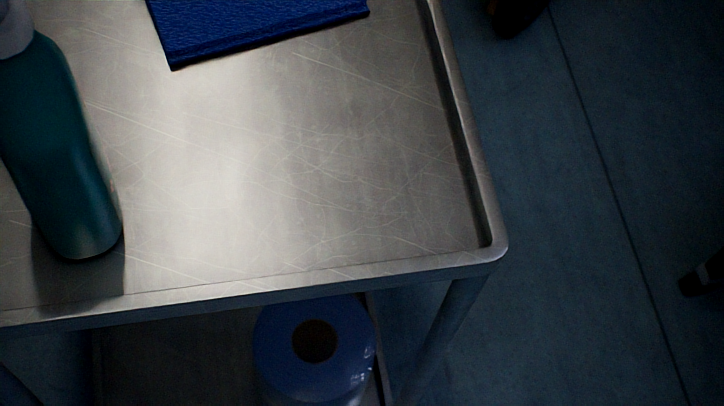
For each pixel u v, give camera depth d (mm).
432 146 680
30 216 624
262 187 650
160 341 1271
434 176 667
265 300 605
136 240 622
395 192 657
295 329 1097
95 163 540
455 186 664
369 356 1087
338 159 667
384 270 604
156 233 626
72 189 528
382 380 1249
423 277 618
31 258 609
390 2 747
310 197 649
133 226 627
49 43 493
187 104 681
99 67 691
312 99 692
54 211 540
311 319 1105
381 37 728
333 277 598
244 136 671
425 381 912
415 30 734
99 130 663
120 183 643
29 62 461
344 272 601
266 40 717
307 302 1115
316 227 638
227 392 1243
